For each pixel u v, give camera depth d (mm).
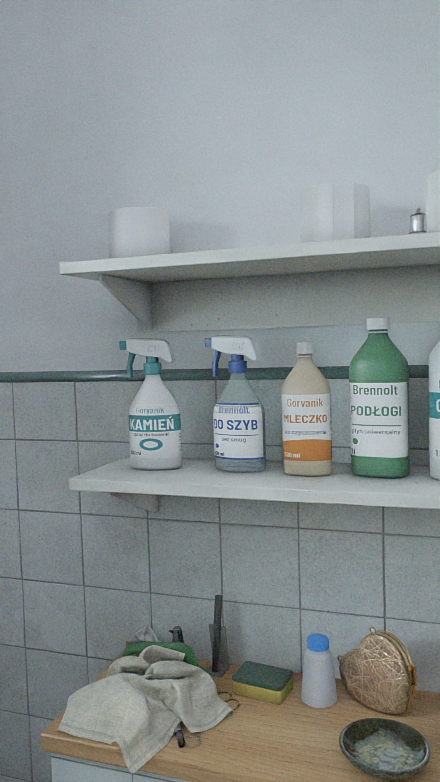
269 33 1140
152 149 1227
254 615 1217
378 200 1100
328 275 1127
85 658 1346
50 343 1330
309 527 1171
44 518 1355
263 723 1038
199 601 1252
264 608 1210
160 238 1115
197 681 1108
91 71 1257
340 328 1136
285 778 905
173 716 1041
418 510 1106
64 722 1031
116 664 1115
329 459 1030
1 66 1322
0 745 1434
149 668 1084
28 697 1402
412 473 1030
